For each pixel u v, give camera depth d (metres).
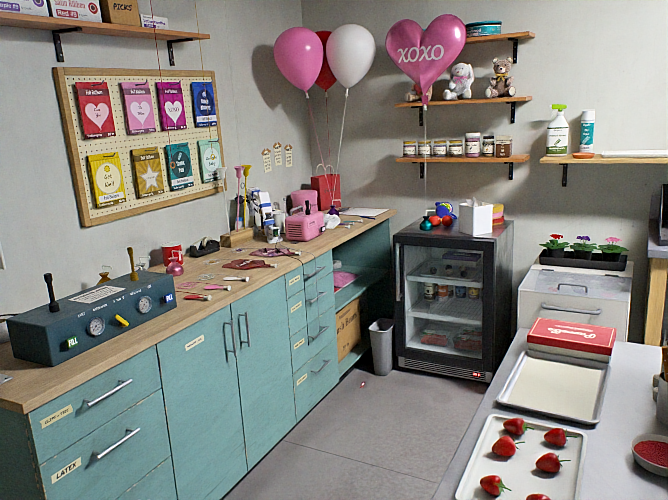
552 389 1.407
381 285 3.847
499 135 3.211
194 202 2.936
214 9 2.961
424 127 3.506
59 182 2.252
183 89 2.771
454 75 3.221
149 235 2.683
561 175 3.214
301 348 2.782
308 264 2.777
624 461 1.140
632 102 2.968
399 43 2.999
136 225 2.609
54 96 2.207
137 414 1.872
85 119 2.274
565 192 3.227
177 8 2.734
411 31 2.966
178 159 2.739
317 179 3.712
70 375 1.635
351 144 3.765
